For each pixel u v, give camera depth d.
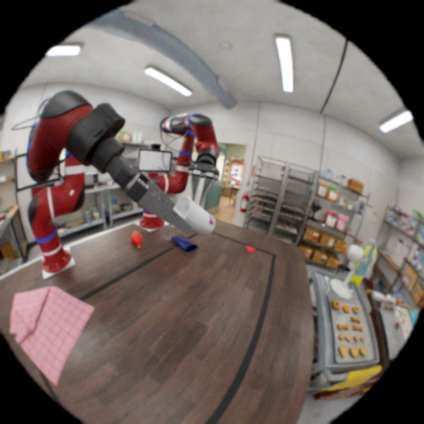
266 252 0.898
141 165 0.809
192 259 0.732
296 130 2.048
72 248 0.567
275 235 2.571
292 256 0.881
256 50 0.717
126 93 1.944
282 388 0.160
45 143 0.093
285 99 1.732
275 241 1.083
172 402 0.136
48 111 0.060
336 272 2.055
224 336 0.357
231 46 0.740
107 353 0.213
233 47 0.754
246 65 1.103
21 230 0.917
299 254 0.917
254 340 0.341
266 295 0.540
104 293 0.408
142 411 0.085
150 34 0.343
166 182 0.857
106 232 0.822
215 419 0.094
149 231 0.931
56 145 0.115
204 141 0.484
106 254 0.619
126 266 0.582
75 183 0.390
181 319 0.401
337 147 1.676
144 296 0.457
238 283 0.604
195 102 2.762
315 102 1.354
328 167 1.933
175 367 0.241
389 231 1.184
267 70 1.084
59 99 0.063
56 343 0.132
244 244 0.968
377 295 0.361
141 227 0.974
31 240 1.166
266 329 0.380
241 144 2.772
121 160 0.168
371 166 1.275
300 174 2.307
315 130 1.826
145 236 0.870
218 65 1.222
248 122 2.495
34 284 0.243
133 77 1.403
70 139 0.112
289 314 0.435
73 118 0.097
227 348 0.316
